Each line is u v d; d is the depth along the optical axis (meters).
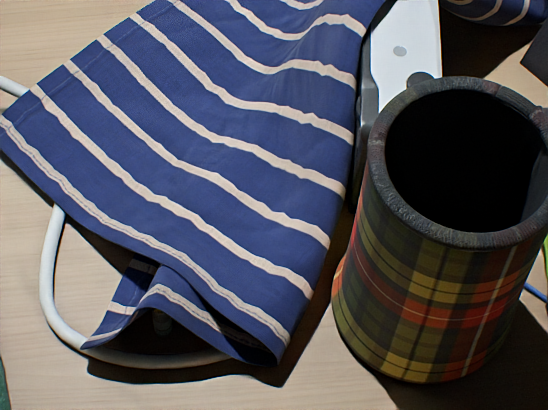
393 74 0.506
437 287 0.429
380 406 0.495
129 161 0.555
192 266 0.499
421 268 0.423
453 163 0.484
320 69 0.528
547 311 0.518
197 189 0.534
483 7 0.575
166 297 0.478
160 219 0.526
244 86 0.583
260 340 0.483
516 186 0.467
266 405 0.495
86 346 0.491
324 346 0.511
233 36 0.602
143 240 0.513
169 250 0.505
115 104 0.576
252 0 0.621
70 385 0.498
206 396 0.497
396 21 0.523
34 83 0.591
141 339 0.511
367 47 0.515
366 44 0.516
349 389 0.500
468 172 0.487
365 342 0.494
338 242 0.541
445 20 0.620
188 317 0.484
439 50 0.517
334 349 0.510
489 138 0.462
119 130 0.566
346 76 0.512
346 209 0.551
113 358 0.500
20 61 0.599
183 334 0.513
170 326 0.507
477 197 0.498
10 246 0.536
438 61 0.512
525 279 0.452
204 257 0.507
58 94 0.571
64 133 0.562
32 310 0.518
